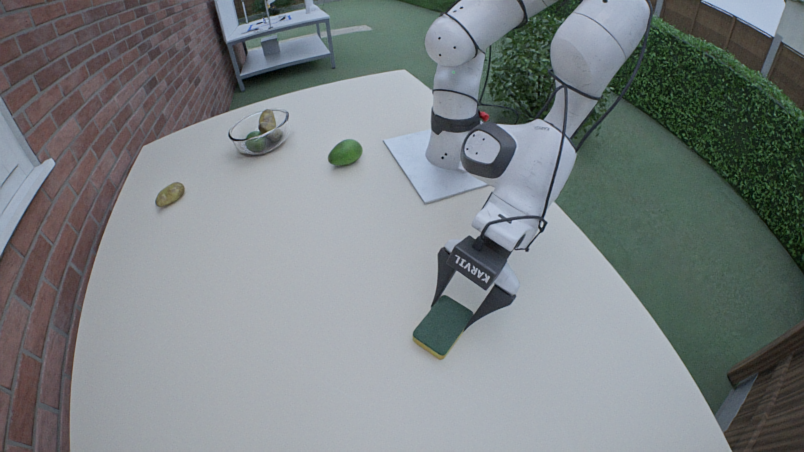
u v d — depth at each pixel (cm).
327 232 65.5
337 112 103.5
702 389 92.9
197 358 45.5
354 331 50.4
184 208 72.7
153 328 48.7
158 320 50.0
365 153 85.0
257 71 318.2
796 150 113.9
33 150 40.8
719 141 201.5
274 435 38.0
